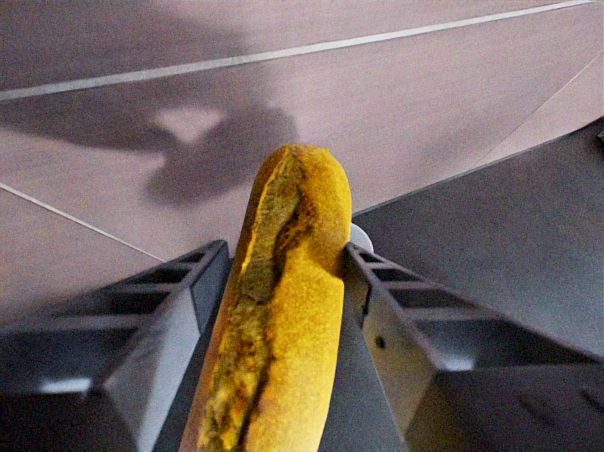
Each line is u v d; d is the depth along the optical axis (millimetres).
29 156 104
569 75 258
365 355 264
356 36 118
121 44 85
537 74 227
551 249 347
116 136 112
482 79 196
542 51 197
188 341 58
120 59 88
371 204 366
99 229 162
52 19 73
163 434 224
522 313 296
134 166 130
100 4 75
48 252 162
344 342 270
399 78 155
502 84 216
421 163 303
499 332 51
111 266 210
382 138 211
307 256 80
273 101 131
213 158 149
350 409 238
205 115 121
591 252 347
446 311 52
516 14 152
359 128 184
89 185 129
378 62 137
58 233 150
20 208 125
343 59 126
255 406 67
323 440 225
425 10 122
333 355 81
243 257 84
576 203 397
